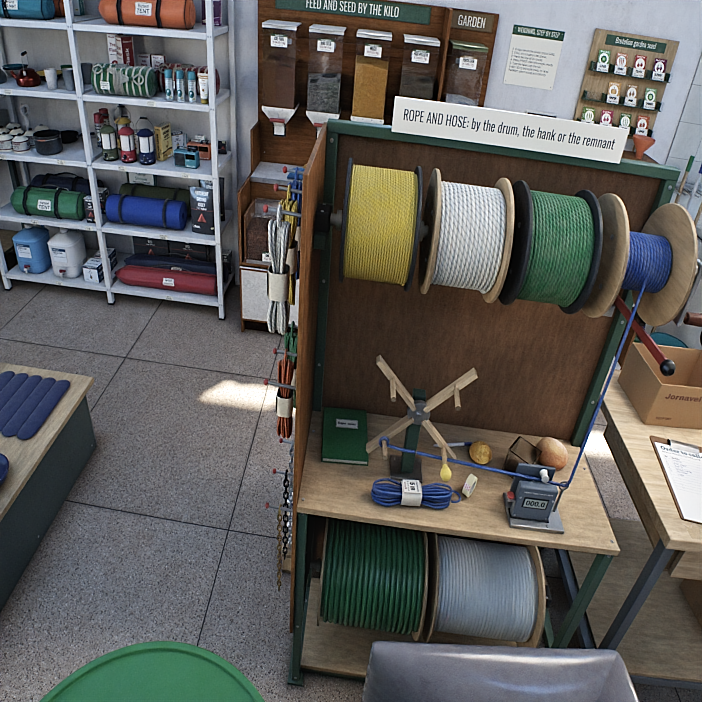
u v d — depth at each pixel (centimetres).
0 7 280.8
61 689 91.7
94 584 202.2
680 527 136.0
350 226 107.6
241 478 251.8
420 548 166.8
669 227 112.2
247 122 343.9
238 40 320.3
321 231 117.5
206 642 189.1
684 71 300.3
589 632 202.7
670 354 180.6
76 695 91.9
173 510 233.6
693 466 154.1
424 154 126.5
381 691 121.9
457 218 107.4
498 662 119.3
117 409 281.2
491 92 319.2
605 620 185.4
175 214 328.7
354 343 154.3
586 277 107.1
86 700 91.5
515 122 118.0
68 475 233.2
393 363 156.2
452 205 107.9
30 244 351.1
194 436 270.8
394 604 161.3
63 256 352.3
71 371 302.4
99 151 332.7
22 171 370.6
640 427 167.4
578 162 120.9
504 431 164.0
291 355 135.8
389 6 299.4
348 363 157.9
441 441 135.6
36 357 309.6
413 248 107.3
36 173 375.8
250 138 322.9
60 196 334.1
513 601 161.3
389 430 136.7
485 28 299.3
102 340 328.7
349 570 162.3
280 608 202.2
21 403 223.0
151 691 93.9
